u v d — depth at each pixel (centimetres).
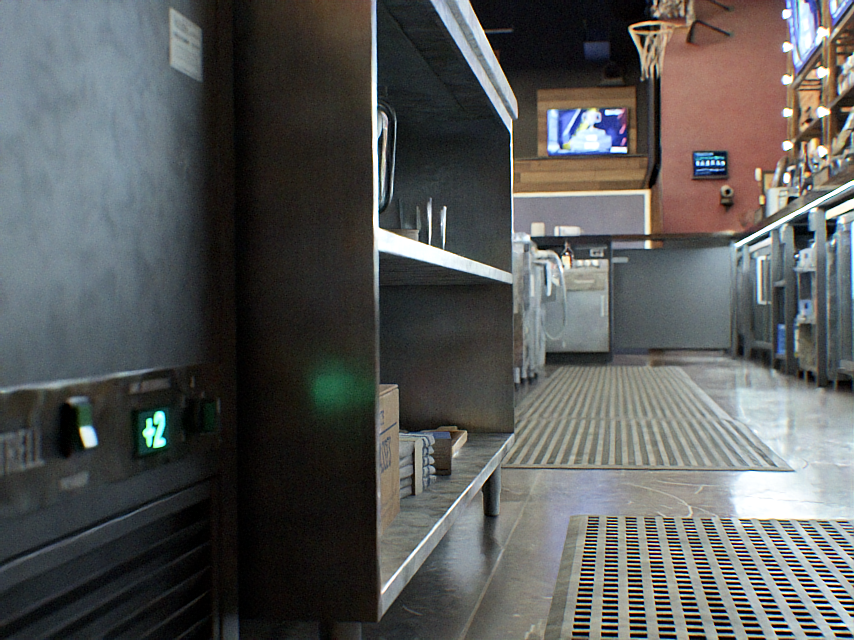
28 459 73.9
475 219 273.6
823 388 670.4
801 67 1031.6
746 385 721.6
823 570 208.2
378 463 118.3
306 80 118.2
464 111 262.8
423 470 187.2
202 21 106.9
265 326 118.9
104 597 90.5
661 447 392.5
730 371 884.4
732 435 429.3
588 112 1729.8
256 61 118.9
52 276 78.1
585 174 1749.0
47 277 77.4
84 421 79.8
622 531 244.4
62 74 79.8
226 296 112.6
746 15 1342.6
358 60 117.4
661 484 316.4
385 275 201.1
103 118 86.1
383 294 276.8
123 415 88.0
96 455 83.4
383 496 149.8
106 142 86.5
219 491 110.9
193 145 104.2
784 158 922.0
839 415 515.6
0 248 71.6
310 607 118.4
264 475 119.0
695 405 563.6
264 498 119.0
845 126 693.2
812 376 811.0
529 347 748.3
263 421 119.0
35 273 75.8
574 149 1735.6
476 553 228.4
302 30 118.2
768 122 1339.5
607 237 1041.4
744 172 1343.5
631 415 512.5
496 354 273.0
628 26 1741.1
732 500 289.2
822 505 281.1
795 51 1051.5
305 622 178.9
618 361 1072.3
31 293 75.3
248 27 119.0
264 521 119.0
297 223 118.4
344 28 117.6
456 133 274.2
